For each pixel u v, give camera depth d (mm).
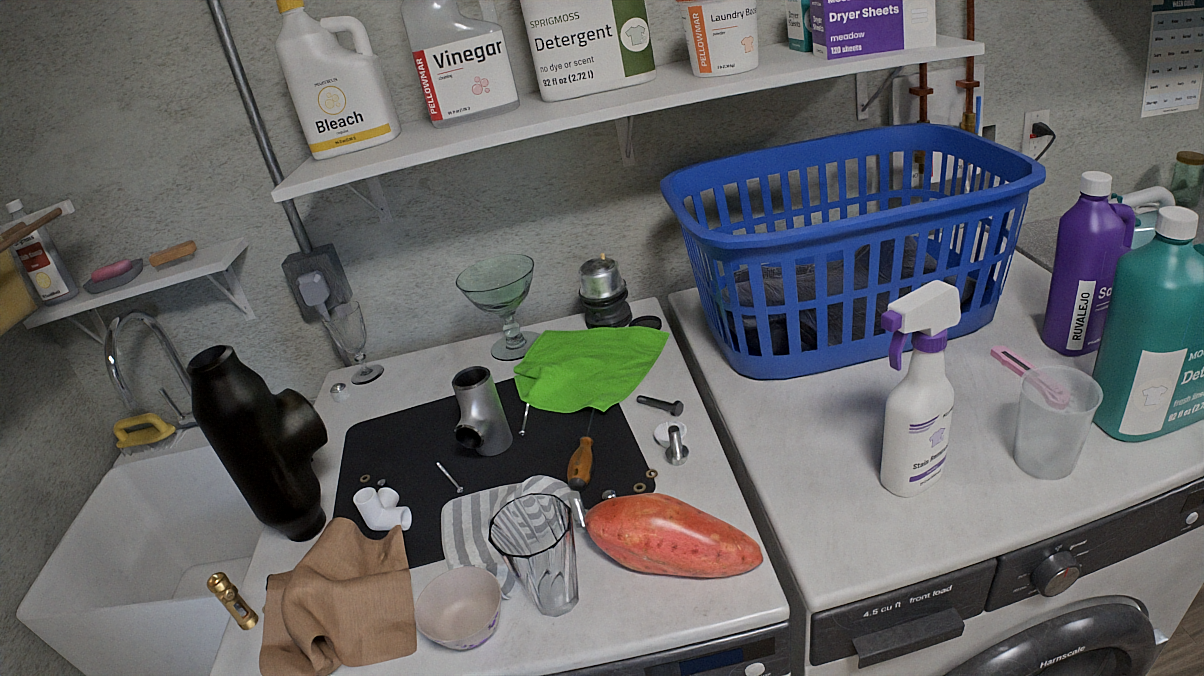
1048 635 720
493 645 669
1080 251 791
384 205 1231
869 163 1306
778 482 796
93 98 1051
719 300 930
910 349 957
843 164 1130
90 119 1068
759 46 1168
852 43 935
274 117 1125
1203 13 1193
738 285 1108
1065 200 1401
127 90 1056
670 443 848
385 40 1088
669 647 646
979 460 750
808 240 819
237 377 737
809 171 1301
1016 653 721
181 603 943
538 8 947
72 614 939
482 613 698
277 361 1371
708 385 1010
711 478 826
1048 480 696
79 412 1306
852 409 882
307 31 923
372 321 1353
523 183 1248
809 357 938
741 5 904
